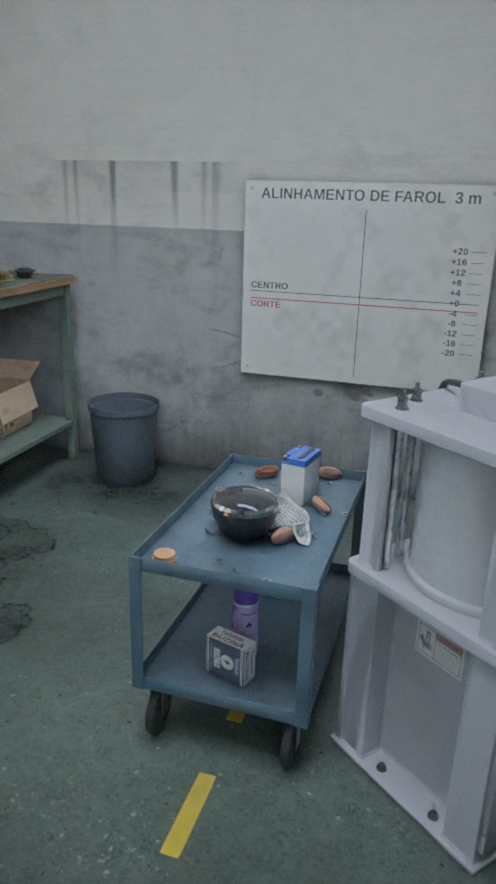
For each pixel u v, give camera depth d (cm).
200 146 289.4
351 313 289.3
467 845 138.3
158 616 217.9
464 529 131.1
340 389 303.0
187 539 167.8
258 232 290.8
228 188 291.2
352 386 300.9
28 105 306.7
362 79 263.4
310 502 190.0
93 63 292.4
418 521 142.8
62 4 288.8
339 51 262.9
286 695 162.4
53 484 313.7
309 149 276.8
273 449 321.4
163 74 285.1
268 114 277.5
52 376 345.8
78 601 224.7
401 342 286.7
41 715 175.4
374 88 263.1
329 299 290.3
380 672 157.7
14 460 340.3
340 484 202.5
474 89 253.3
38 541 262.4
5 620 213.7
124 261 315.4
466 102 255.3
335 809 150.7
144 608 221.9
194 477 325.8
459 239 268.1
